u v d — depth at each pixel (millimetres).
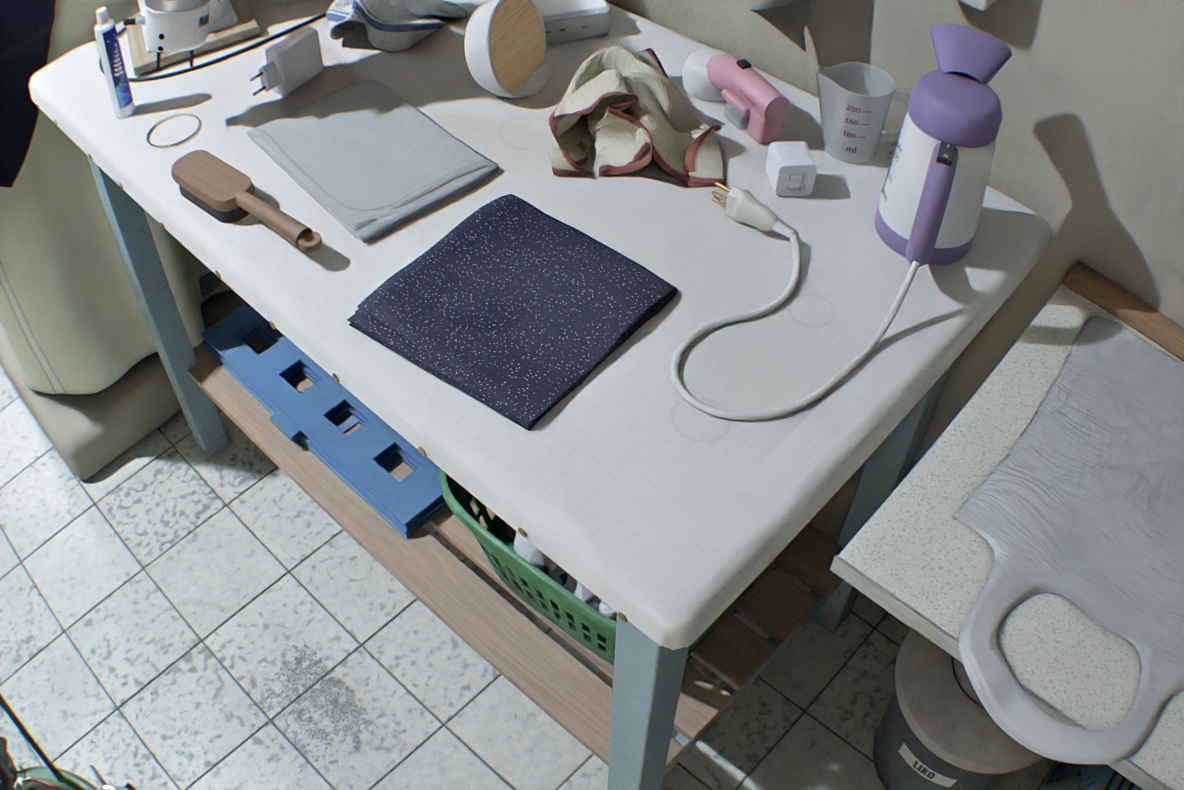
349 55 1181
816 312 896
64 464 1801
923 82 852
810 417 817
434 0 1187
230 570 1668
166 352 1606
